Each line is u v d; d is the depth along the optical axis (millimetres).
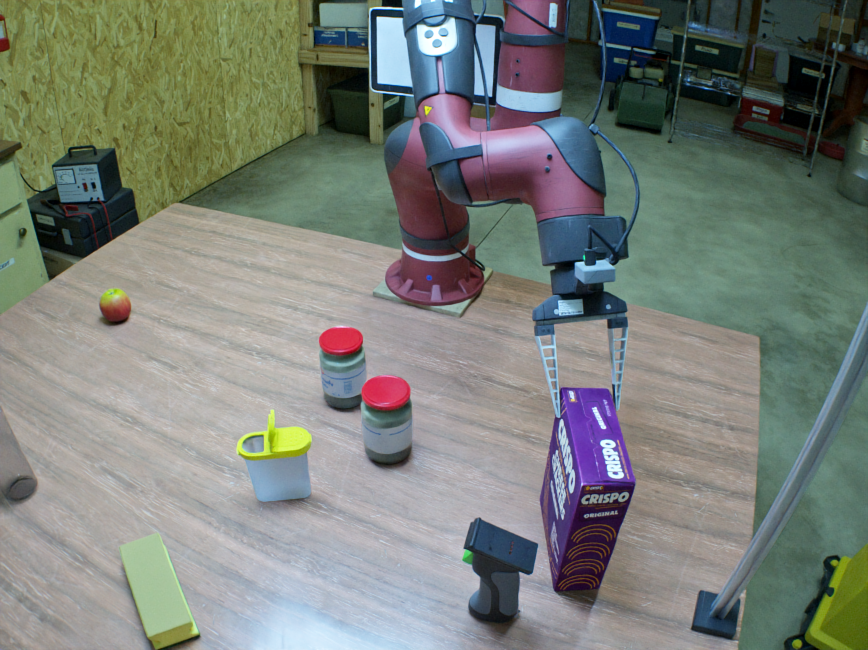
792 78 5333
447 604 752
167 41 3088
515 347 1196
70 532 803
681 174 4116
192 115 3461
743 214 3617
